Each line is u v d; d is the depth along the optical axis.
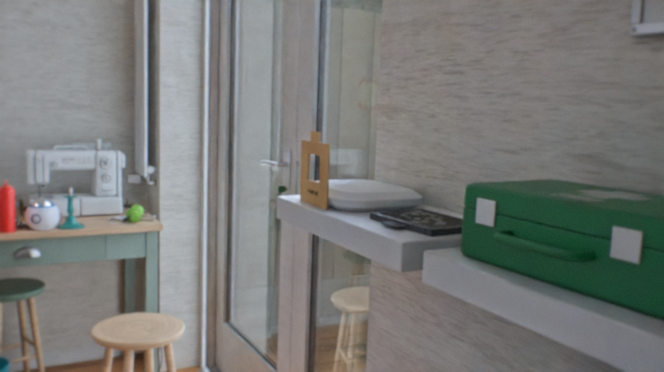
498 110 0.953
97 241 2.525
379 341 1.267
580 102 0.821
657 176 0.729
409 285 1.170
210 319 3.000
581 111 0.820
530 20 0.892
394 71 1.193
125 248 2.580
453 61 1.042
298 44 2.129
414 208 1.071
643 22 0.729
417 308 1.150
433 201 1.100
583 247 0.597
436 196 1.092
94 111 2.950
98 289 3.063
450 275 0.722
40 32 2.803
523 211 0.657
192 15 2.836
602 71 0.790
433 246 0.830
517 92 0.918
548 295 0.598
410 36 1.145
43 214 2.393
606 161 0.789
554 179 0.863
